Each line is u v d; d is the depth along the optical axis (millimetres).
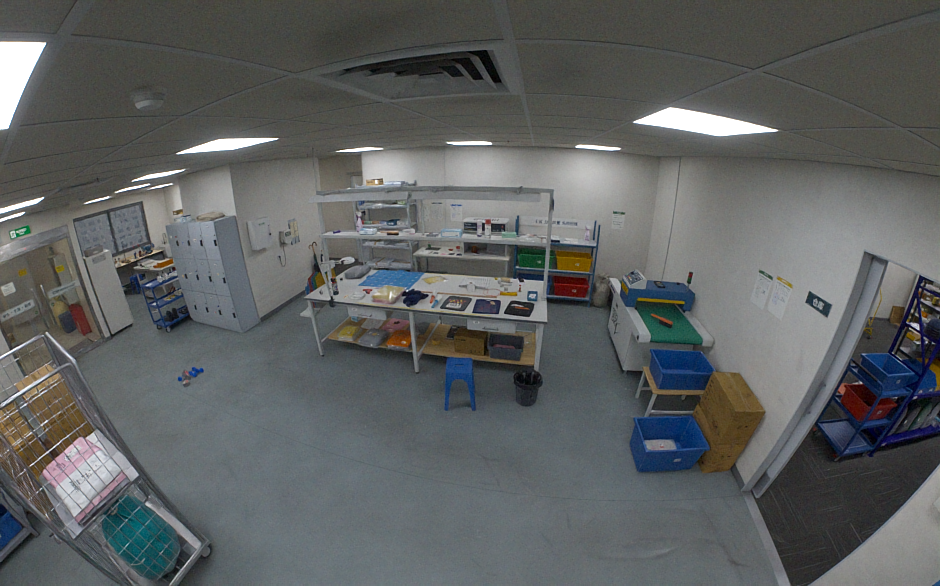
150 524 1054
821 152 1053
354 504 2010
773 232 1890
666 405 2920
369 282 3925
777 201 1819
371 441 2621
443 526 1893
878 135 498
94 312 3396
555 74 838
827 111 527
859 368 1684
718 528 1589
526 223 5254
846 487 1441
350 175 6798
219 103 800
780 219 1797
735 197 2428
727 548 1426
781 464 1551
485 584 1498
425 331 4077
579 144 3693
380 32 523
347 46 575
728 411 1907
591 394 3194
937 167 434
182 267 4084
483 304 3301
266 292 4727
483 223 4922
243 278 4228
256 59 537
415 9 436
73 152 680
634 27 446
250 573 1352
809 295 1480
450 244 5689
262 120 1254
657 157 4383
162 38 309
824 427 2004
